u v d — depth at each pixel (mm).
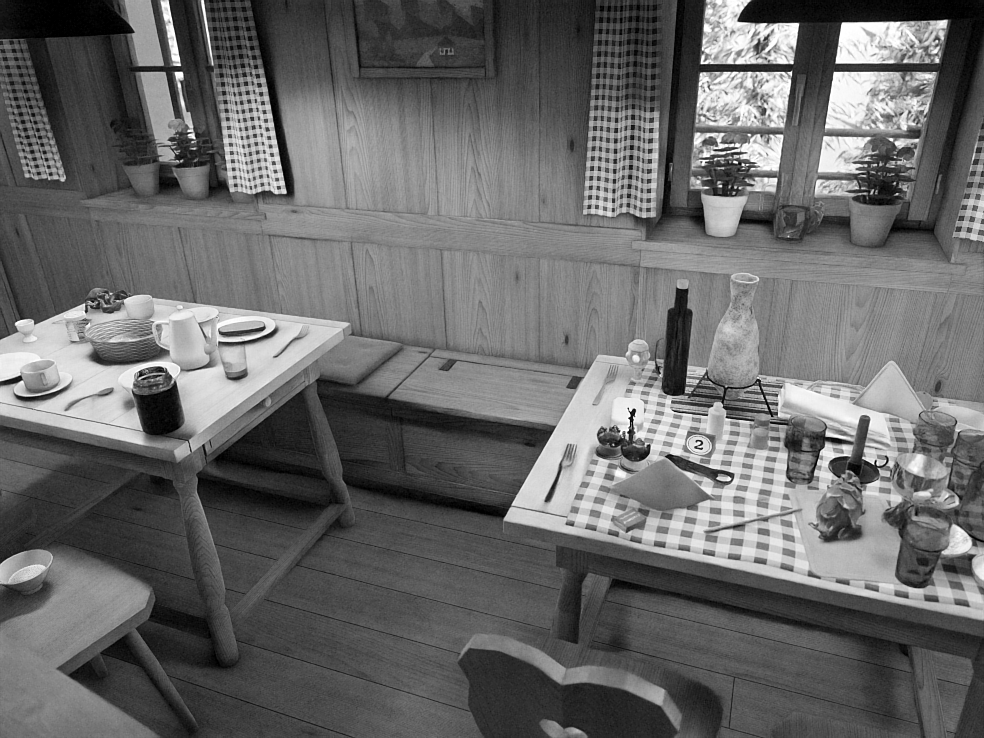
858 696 1960
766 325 2424
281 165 2820
